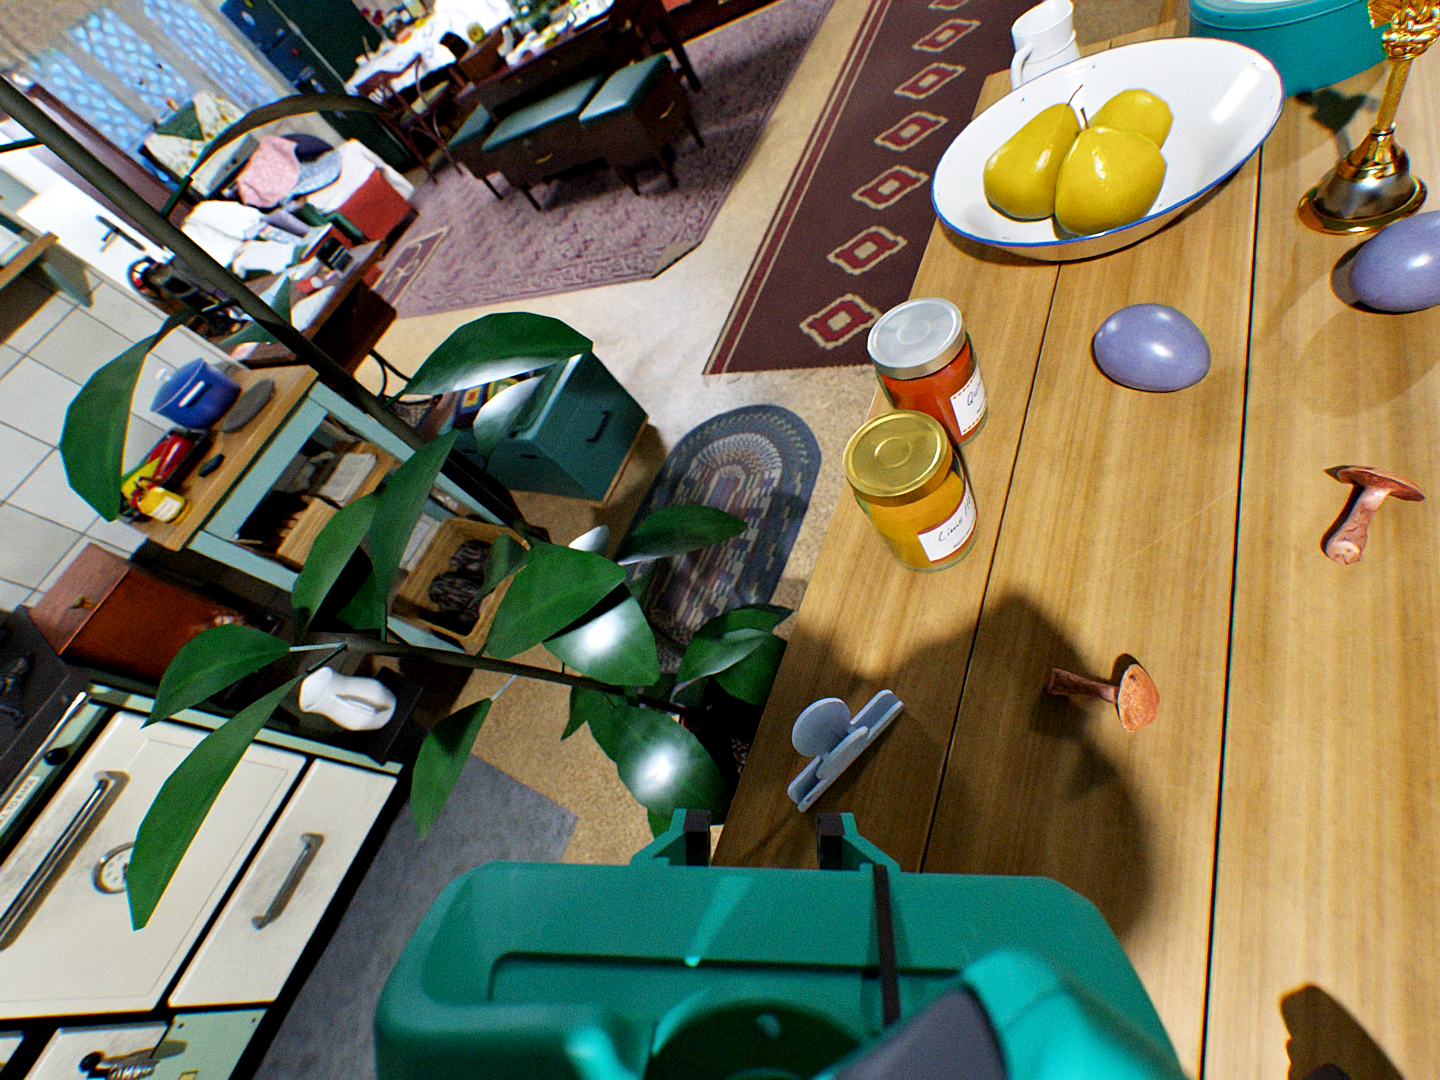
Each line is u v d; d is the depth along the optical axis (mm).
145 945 1122
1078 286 554
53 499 1469
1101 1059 75
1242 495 404
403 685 1464
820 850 232
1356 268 406
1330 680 336
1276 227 492
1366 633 339
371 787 1437
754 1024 140
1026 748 386
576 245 3045
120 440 344
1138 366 441
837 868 232
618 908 182
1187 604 386
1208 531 402
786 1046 137
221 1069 1261
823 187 2256
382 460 1664
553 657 1663
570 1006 139
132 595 1158
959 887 190
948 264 647
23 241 1339
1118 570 415
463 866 1445
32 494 1441
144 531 1358
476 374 476
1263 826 319
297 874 1326
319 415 1481
